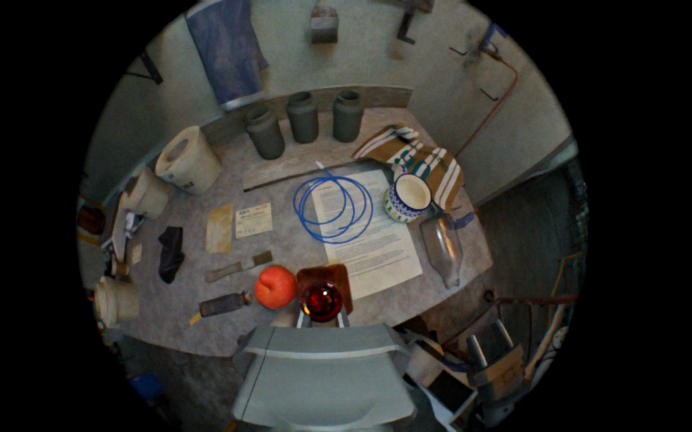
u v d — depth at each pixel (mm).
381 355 64
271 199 366
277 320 215
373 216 354
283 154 395
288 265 316
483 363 105
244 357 61
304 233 339
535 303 405
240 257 318
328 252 326
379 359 61
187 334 241
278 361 59
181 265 303
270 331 79
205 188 369
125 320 157
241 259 317
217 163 380
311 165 382
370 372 53
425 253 326
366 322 279
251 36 165
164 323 238
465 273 307
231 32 129
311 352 66
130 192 227
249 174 375
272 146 341
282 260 319
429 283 303
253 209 356
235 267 299
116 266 206
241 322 270
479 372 96
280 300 231
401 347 69
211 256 316
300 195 370
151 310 243
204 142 299
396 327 794
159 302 258
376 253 326
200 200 367
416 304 289
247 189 363
